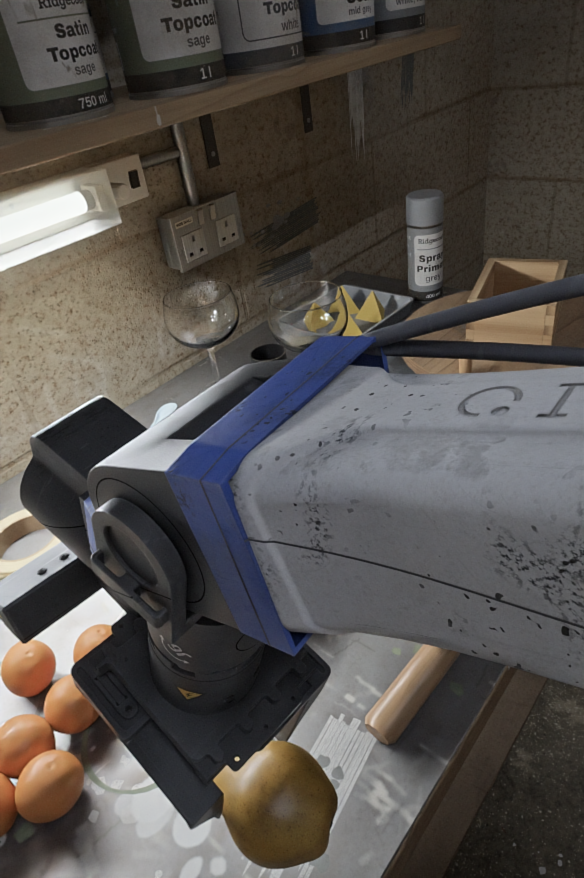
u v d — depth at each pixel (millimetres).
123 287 935
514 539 104
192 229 955
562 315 962
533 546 102
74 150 533
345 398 152
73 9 523
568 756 1302
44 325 855
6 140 514
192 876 441
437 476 111
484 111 1635
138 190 873
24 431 878
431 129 1463
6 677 556
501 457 105
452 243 1713
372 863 433
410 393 139
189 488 150
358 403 146
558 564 101
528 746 1330
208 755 292
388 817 456
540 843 1181
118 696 318
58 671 600
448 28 913
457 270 1785
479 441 113
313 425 145
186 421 185
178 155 919
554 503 96
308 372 173
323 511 132
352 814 461
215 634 233
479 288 907
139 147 887
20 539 768
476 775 1090
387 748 497
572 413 105
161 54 605
